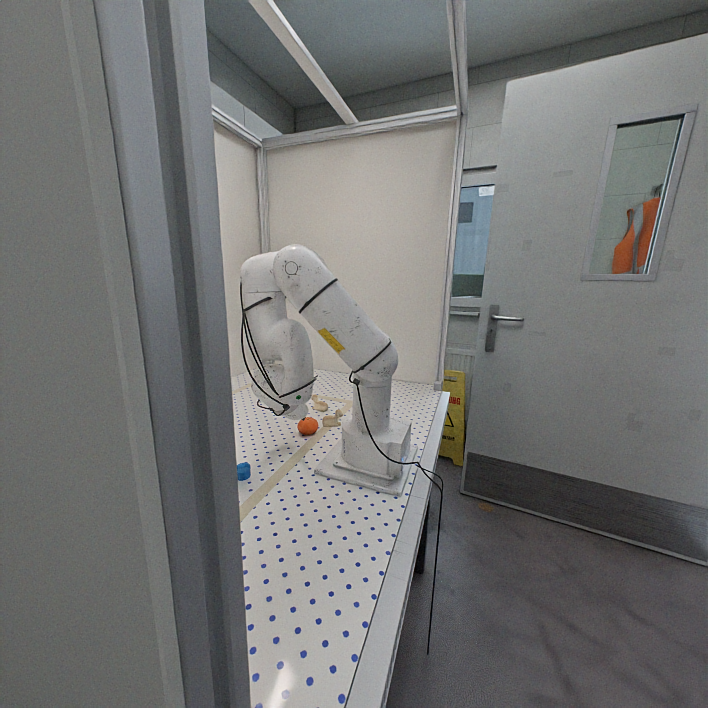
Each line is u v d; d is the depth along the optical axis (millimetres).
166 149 85
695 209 1196
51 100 64
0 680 151
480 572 1331
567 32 1768
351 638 342
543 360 1505
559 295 1429
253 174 1237
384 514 523
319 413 914
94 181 65
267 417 880
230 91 1979
